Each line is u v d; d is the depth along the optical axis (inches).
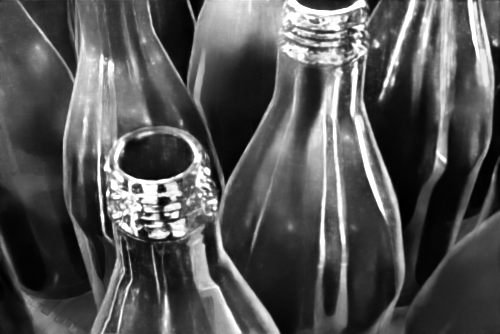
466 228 20.25
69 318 19.51
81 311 19.64
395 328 18.07
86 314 19.54
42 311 19.80
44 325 19.43
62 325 19.36
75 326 19.28
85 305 19.78
